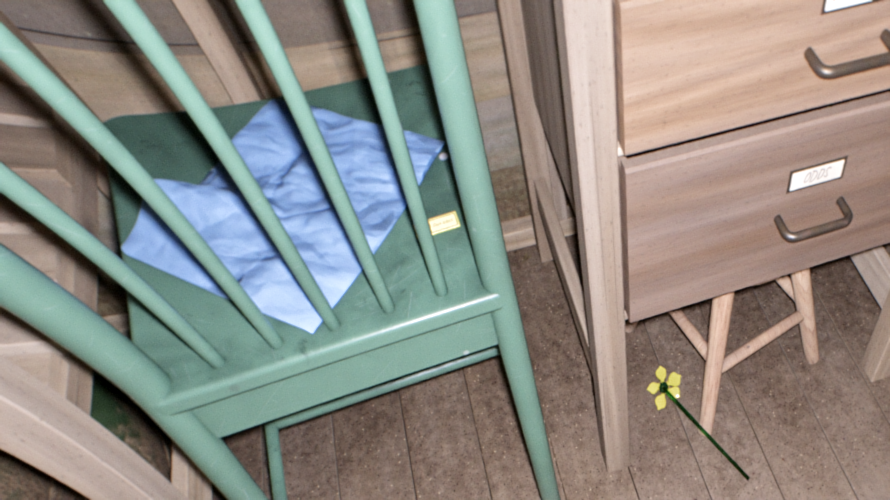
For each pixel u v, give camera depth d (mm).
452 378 1214
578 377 1221
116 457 761
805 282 1096
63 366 734
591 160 670
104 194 997
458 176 569
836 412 1193
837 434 1171
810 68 665
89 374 781
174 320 575
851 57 673
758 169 737
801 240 847
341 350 661
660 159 685
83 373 773
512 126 1208
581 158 664
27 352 736
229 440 1146
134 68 976
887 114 745
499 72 1130
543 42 873
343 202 545
